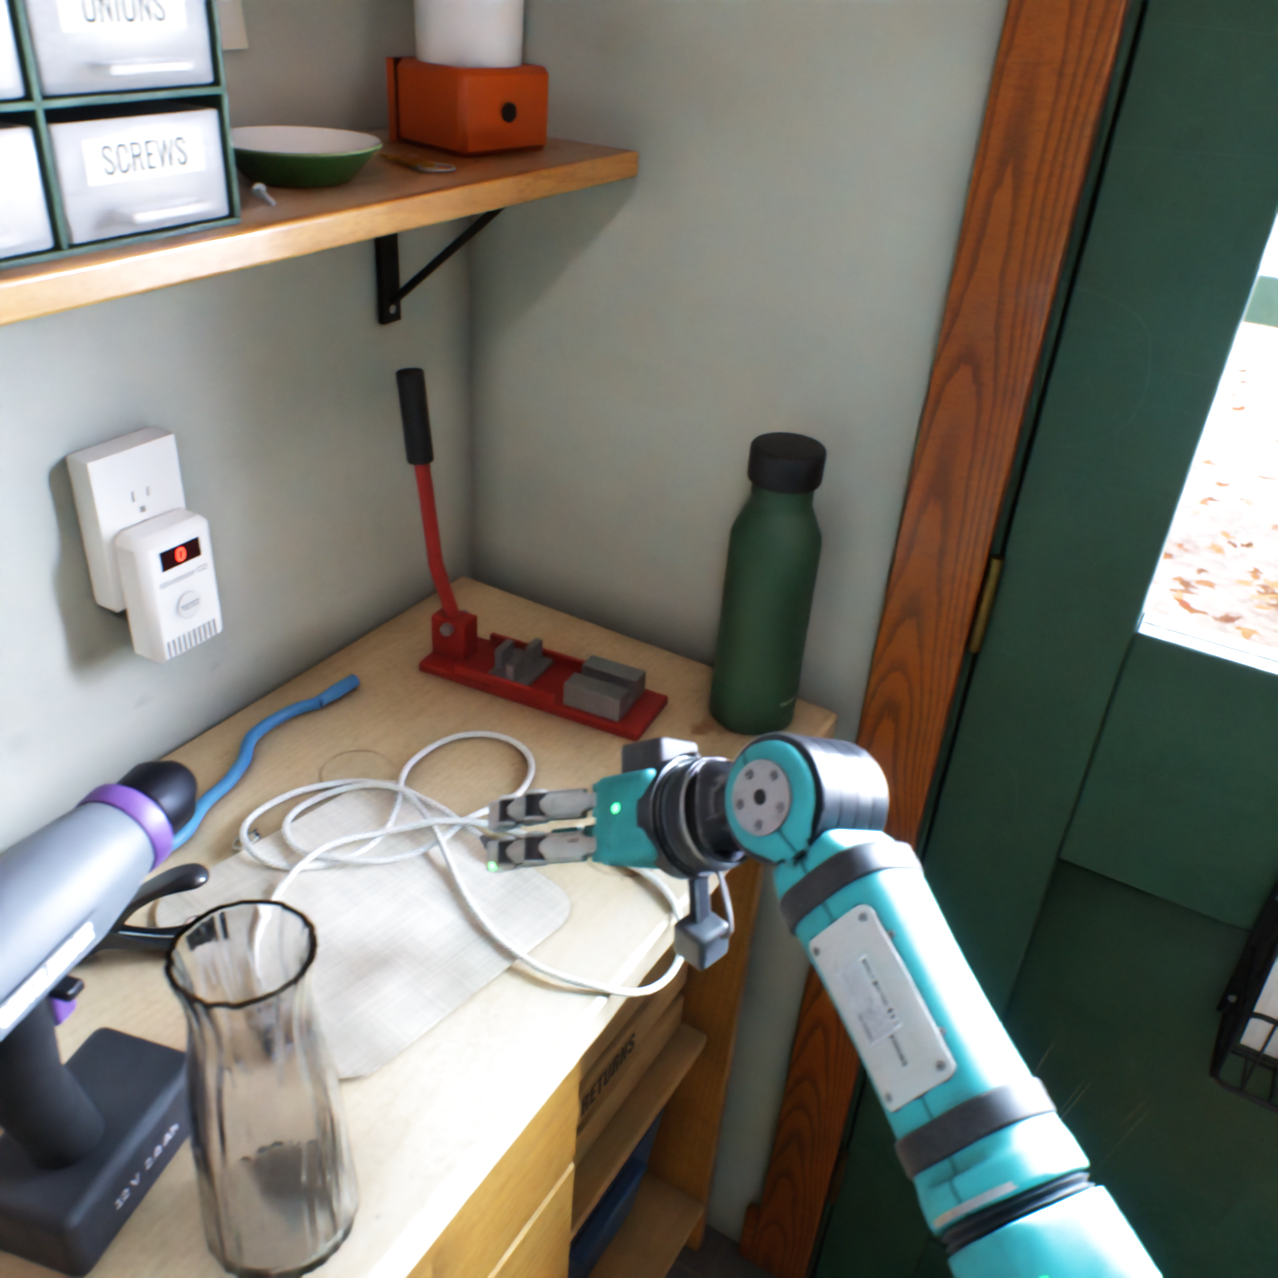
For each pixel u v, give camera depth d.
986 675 1.013
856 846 0.550
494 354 1.145
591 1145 1.206
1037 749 1.018
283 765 0.968
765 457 0.918
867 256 0.911
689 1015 1.356
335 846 0.868
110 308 0.798
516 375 1.142
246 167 0.718
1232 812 0.949
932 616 0.997
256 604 1.014
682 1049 1.334
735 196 0.947
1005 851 1.081
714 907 1.256
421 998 0.763
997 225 0.835
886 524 1.001
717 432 1.050
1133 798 0.990
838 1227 1.448
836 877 0.548
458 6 0.826
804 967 1.284
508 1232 0.835
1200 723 0.931
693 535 1.113
